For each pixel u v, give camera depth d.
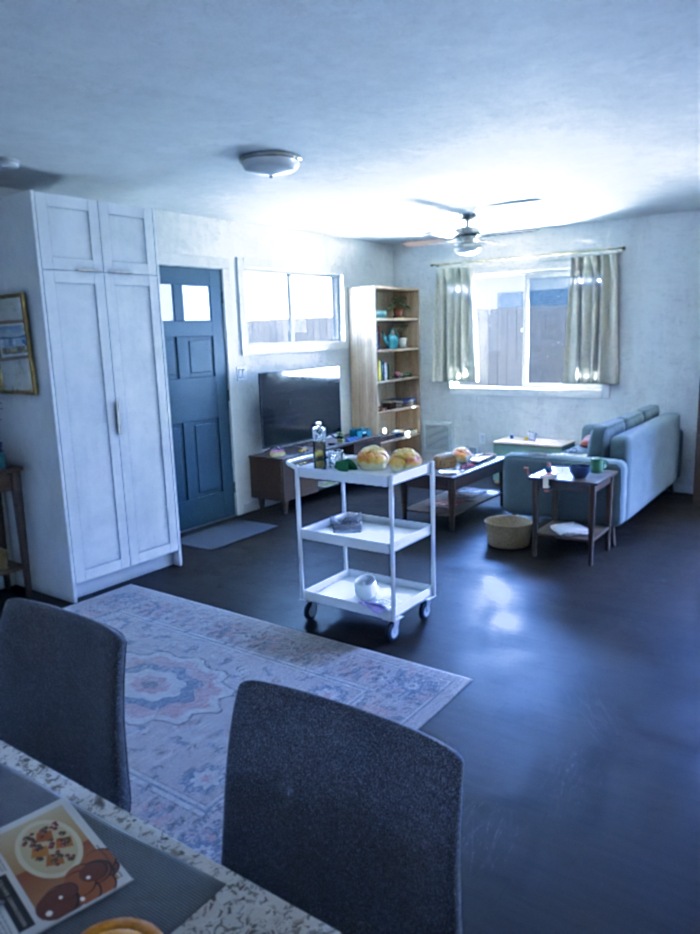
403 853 0.921
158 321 4.536
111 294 4.242
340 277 7.093
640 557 4.726
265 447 6.108
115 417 4.336
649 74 2.710
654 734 2.687
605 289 6.485
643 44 2.417
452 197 5.108
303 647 3.516
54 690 1.383
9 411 4.277
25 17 2.073
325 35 2.263
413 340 7.774
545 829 2.198
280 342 6.507
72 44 2.271
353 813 0.975
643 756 2.553
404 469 3.618
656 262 6.291
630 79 2.759
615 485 4.859
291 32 2.233
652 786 2.386
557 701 2.945
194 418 5.688
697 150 3.936
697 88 2.891
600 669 3.207
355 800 0.973
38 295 3.905
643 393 6.538
